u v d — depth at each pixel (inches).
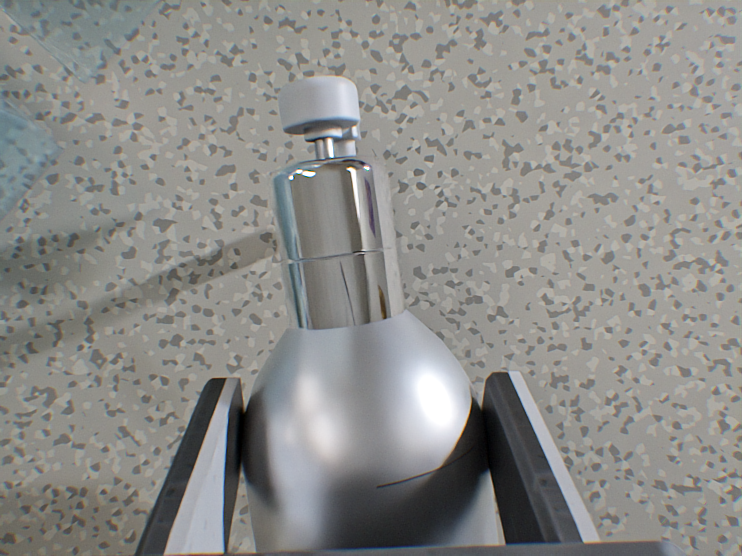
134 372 8.02
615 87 7.99
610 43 7.98
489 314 8.01
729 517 8.04
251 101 7.99
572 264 8.01
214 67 7.98
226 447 5.15
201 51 7.98
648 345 8.02
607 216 8.00
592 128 7.99
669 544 3.40
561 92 7.99
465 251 8.01
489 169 8.00
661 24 7.98
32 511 8.03
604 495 8.03
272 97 7.99
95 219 8.00
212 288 8.01
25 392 8.02
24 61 7.98
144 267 8.01
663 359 8.02
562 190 8.00
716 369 8.02
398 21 7.98
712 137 7.99
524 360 8.02
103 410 8.02
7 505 8.03
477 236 8.00
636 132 7.99
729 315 8.01
